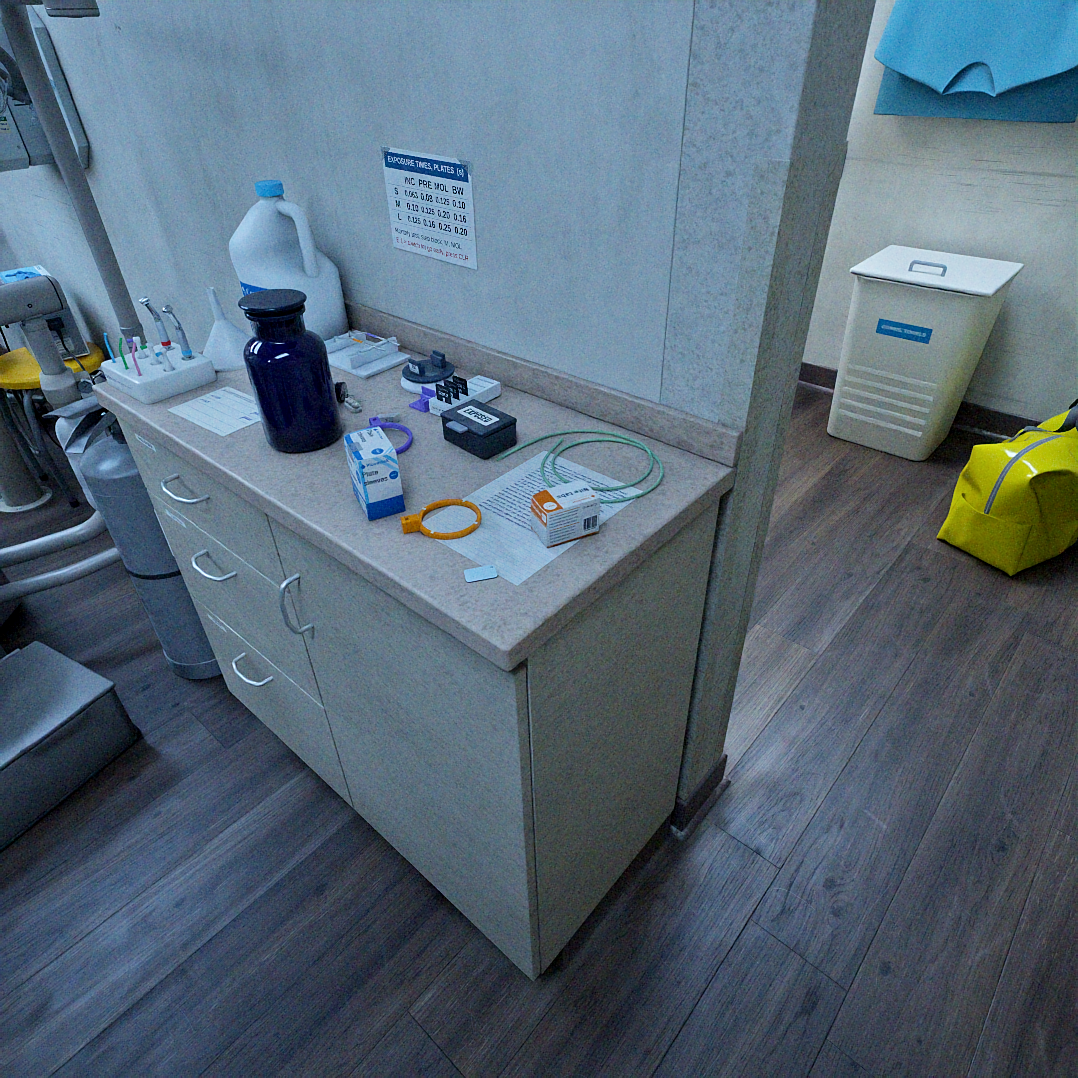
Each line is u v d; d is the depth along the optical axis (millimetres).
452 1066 1160
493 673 769
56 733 1507
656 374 985
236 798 1557
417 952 1296
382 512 875
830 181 839
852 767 1584
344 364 1242
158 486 1279
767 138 754
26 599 2103
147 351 1230
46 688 1586
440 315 1230
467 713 860
